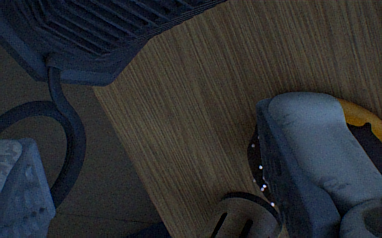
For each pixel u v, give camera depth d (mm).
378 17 368
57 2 315
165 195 572
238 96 456
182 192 558
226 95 461
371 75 396
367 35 379
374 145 388
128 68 487
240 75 443
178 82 474
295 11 390
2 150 102
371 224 71
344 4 372
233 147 493
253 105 456
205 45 439
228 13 413
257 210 506
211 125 488
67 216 2355
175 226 597
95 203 2210
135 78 491
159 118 509
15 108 339
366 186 80
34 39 345
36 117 2033
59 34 338
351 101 416
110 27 323
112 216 2216
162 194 573
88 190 2176
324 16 384
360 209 75
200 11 326
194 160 523
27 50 351
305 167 86
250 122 468
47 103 352
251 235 491
